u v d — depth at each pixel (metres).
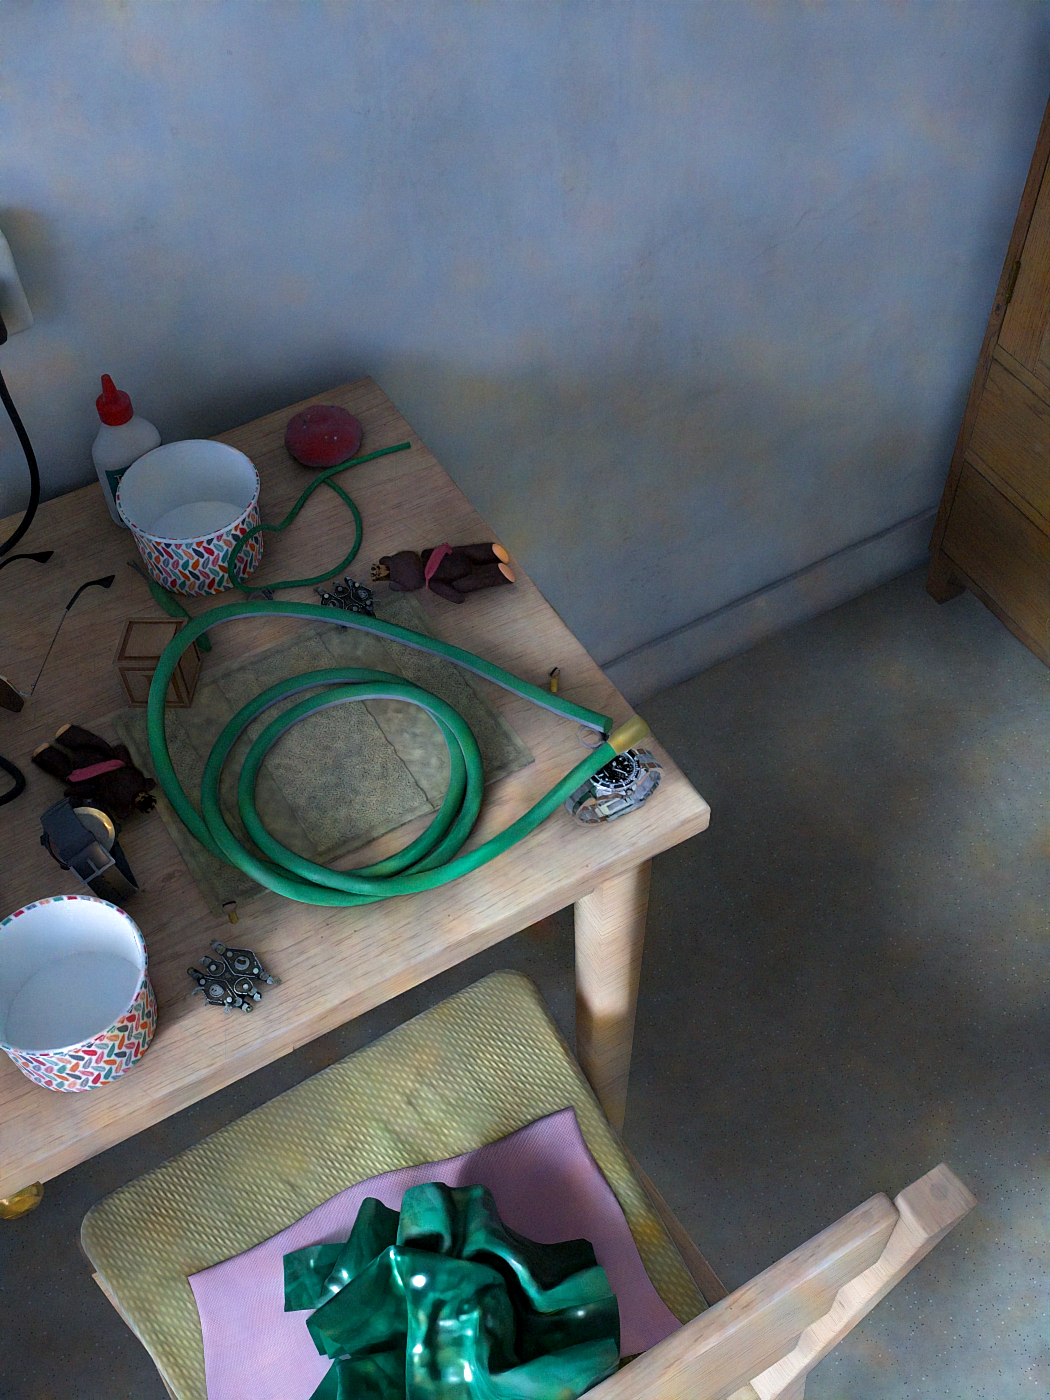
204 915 1.156
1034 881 2.022
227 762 1.232
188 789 1.217
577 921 1.383
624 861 1.189
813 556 2.188
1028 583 2.082
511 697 1.269
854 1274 0.878
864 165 1.688
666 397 1.786
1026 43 1.687
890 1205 0.838
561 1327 1.258
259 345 1.437
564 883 1.168
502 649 1.299
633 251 1.599
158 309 1.355
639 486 1.874
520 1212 1.316
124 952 1.119
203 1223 1.316
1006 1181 1.794
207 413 1.461
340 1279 1.246
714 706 2.195
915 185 1.754
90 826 1.163
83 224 1.263
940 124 1.706
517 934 1.989
